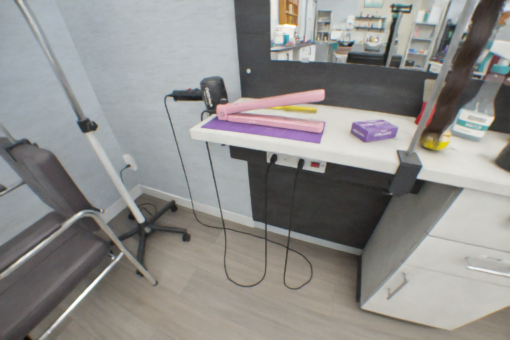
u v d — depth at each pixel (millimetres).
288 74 658
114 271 1060
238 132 505
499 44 348
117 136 1289
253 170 986
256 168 971
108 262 1104
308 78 643
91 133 787
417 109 576
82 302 904
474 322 783
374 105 618
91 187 1214
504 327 751
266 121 512
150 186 1529
